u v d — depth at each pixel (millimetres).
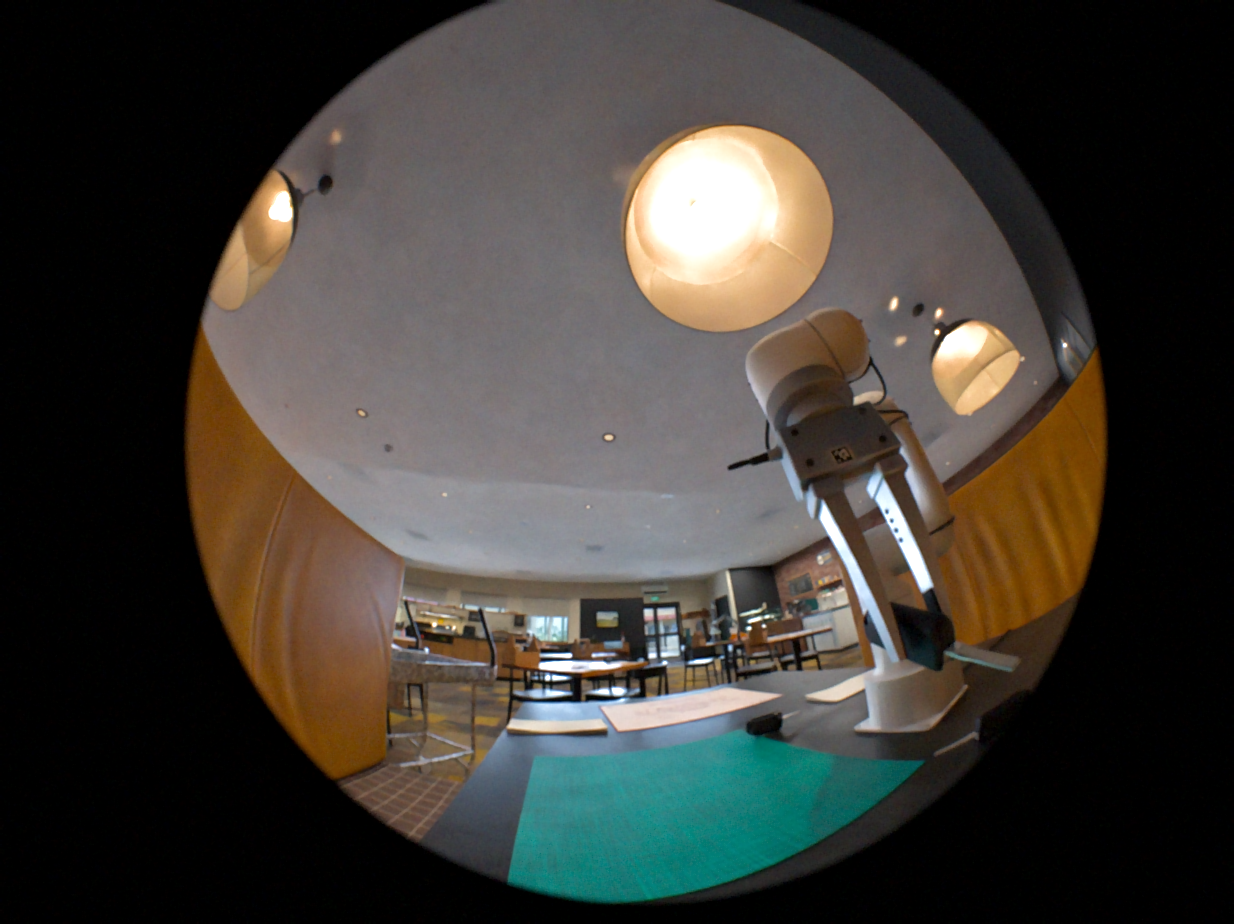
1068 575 252
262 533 253
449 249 1264
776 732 333
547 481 3244
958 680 193
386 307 1432
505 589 9089
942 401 2589
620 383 2176
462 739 1520
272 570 262
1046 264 657
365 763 300
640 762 293
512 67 625
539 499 4478
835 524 162
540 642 8338
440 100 654
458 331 1675
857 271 1501
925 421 2885
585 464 3017
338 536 486
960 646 81
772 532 6885
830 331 221
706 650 9416
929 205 1062
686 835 120
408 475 3708
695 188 928
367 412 2111
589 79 737
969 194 894
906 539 142
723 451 3015
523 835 107
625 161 1060
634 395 2286
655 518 5396
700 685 4292
